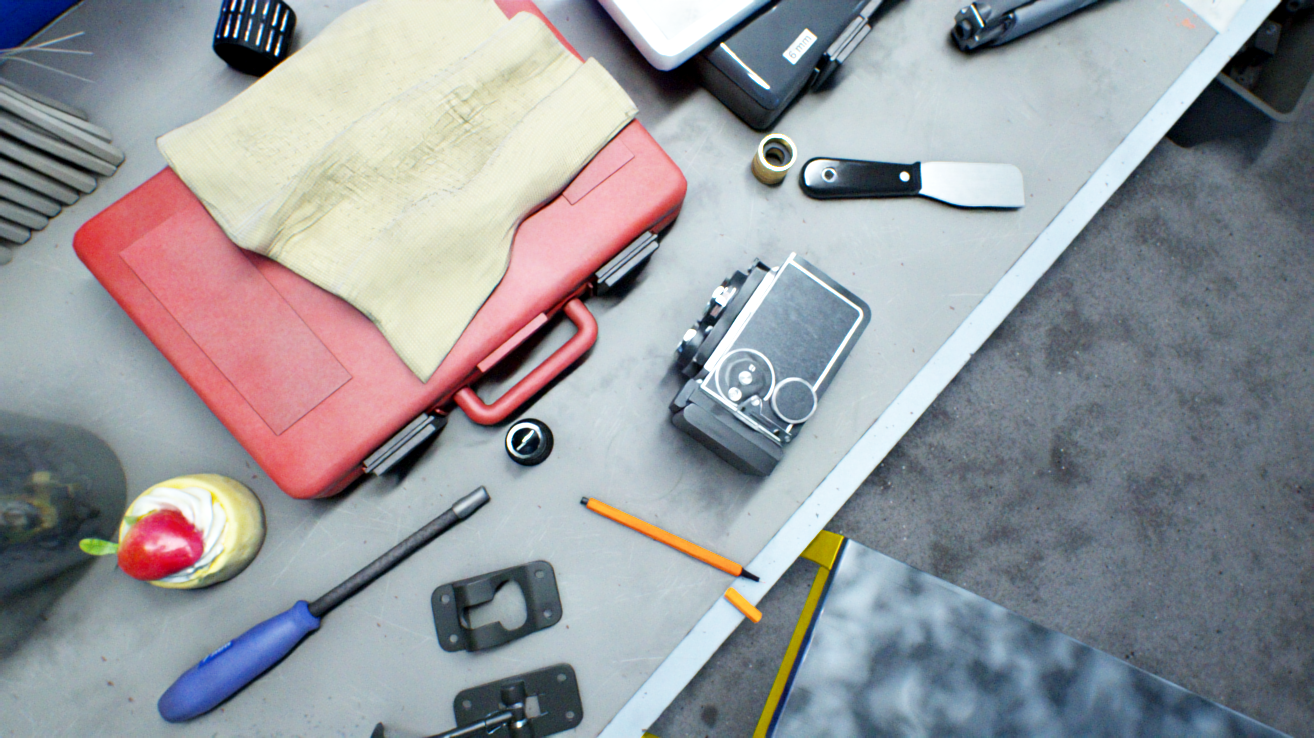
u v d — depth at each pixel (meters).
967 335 0.576
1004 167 0.588
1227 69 1.517
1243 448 1.588
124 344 0.495
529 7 0.499
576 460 0.525
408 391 0.458
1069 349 1.563
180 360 0.443
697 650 0.519
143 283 0.445
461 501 0.495
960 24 0.580
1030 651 0.577
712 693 1.378
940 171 0.581
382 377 0.457
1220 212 1.654
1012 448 1.518
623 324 0.542
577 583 0.514
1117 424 1.556
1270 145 1.694
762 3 0.513
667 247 0.553
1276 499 1.583
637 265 0.502
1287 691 1.531
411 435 0.466
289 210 0.441
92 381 0.490
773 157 0.574
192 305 0.446
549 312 0.500
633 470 0.529
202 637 0.479
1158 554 1.531
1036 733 0.569
